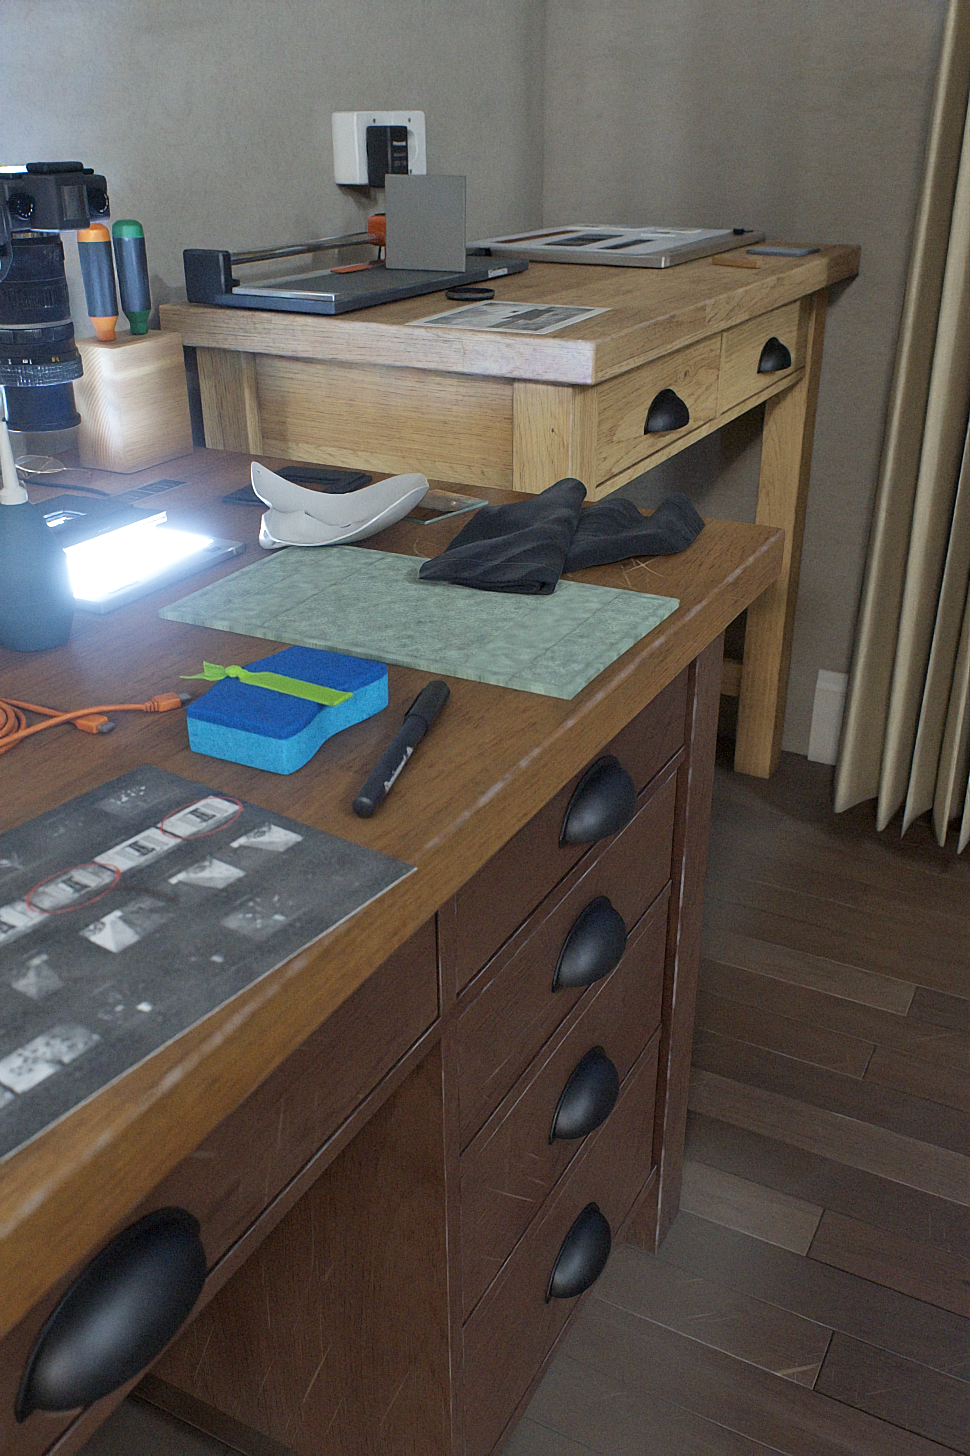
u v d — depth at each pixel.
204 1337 1.016
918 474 1.728
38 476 1.205
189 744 0.701
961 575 1.836
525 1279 0.985
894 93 1.853
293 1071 0.617
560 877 0.878
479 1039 0.810
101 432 1.206
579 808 0.865
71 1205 0.425
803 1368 1.198
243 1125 0.587
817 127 1.918
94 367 1.179
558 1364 1.201
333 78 1.609
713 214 2.036
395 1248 0.856
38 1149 0.429
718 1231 1.343
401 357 1.256
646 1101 1.189
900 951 1.784
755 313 1.544
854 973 1.739
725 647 2.314
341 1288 0.903
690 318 1.355
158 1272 0.519
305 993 0.530
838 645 2.212
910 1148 1.448
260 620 0.857
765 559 1.016
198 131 1.422
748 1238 1.334
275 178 1.551
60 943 0.534
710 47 1.945
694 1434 1.138
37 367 0.893
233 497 1.119
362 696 0.719
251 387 1.405
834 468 2.100
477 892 0.762
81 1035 0.481
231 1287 0.970
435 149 1.842
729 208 2.021
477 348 1.214
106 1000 0.500
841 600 2.179
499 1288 0.934
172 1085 0.462
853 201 1.933
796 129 1.932
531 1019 0.884
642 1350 1.215
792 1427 1.144
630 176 2.074
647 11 1.967
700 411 1.567
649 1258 1.312
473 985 0.782
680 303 1.371
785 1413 1.156
